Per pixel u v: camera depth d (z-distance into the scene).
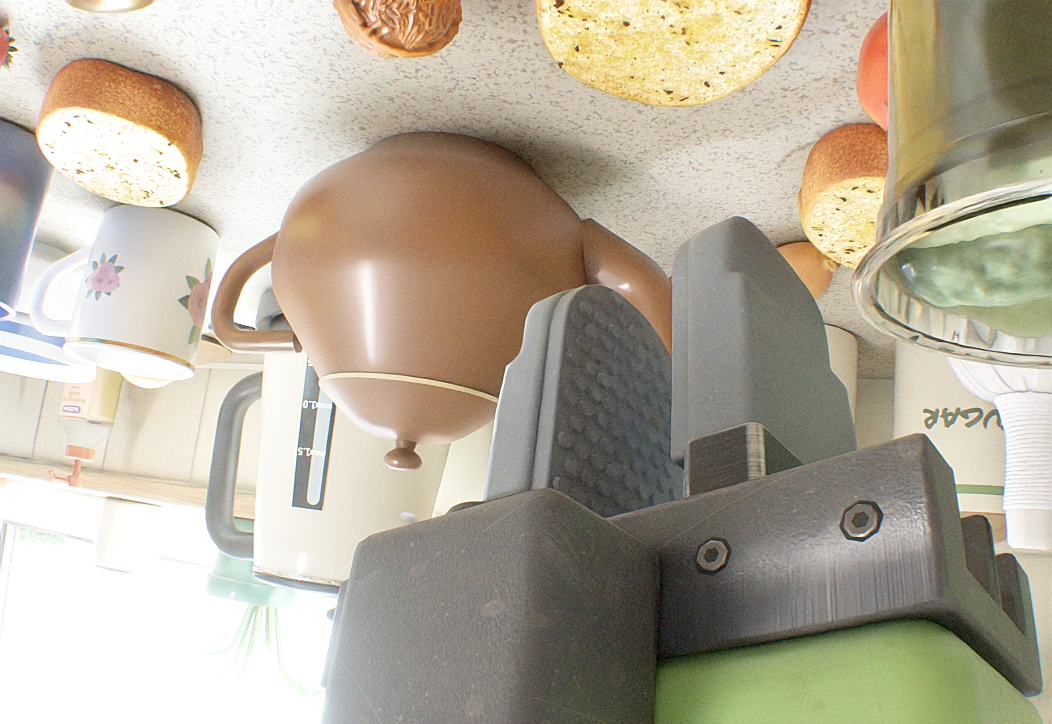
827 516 0.088
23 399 1.067
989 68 0.119
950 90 0.126
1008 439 0.429
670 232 0.445
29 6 0.281
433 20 0.239
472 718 0.076
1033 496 0.406
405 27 0.237
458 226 0.324
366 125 0.366
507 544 0.086
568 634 0.081
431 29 0.242
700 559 0.096
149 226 0.476
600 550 0.089
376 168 0.333
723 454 0.109
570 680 0.079
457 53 0.303
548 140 0.363
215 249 0.516
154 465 0.941
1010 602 0.107
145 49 0.312
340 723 0.088
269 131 0.378
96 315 0.460
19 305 0.527
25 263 0.400
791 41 0.234
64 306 0.554
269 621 0.897
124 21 0.292
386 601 0.094
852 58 0.272
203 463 0.914
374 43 0.240
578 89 0.319
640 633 0.090
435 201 0.325
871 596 0.080
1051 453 0.409
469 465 0.797
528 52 0.298
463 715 0.077
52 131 0.338
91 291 0.466
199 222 0.497
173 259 0.481
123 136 0.338
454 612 0.086
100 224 0.488
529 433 0.138
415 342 0.334
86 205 0.490
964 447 0.493
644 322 0.170
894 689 0.073
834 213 0.340
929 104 0.131
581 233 0.365
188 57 0.317
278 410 0.604
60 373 0.641
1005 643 0.091
